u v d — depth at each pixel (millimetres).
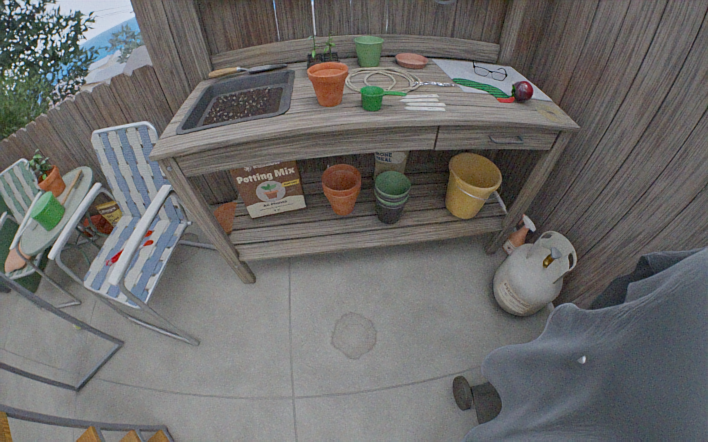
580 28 686
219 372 1023
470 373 1023
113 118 972
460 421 898
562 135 744
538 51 977
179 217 1023
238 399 957
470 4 839
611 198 757
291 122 650
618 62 576
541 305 966
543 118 706
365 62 862
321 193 1355
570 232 1012
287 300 1253
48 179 791
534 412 405
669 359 183
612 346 283
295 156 728
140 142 805
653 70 447
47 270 1268
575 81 818
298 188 1170
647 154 561
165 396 919
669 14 301
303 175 1428
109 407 822
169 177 695
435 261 1376
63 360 906
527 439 356
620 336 281
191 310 1199
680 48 318
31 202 944
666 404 154
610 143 721
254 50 876
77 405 775
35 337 939
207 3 720
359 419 927
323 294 1274
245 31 851
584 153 868
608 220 782
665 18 322
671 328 201
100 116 936
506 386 607
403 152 1220
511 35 881
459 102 724
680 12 261
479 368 1033
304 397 983
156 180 908
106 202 1392
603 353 292
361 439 875
